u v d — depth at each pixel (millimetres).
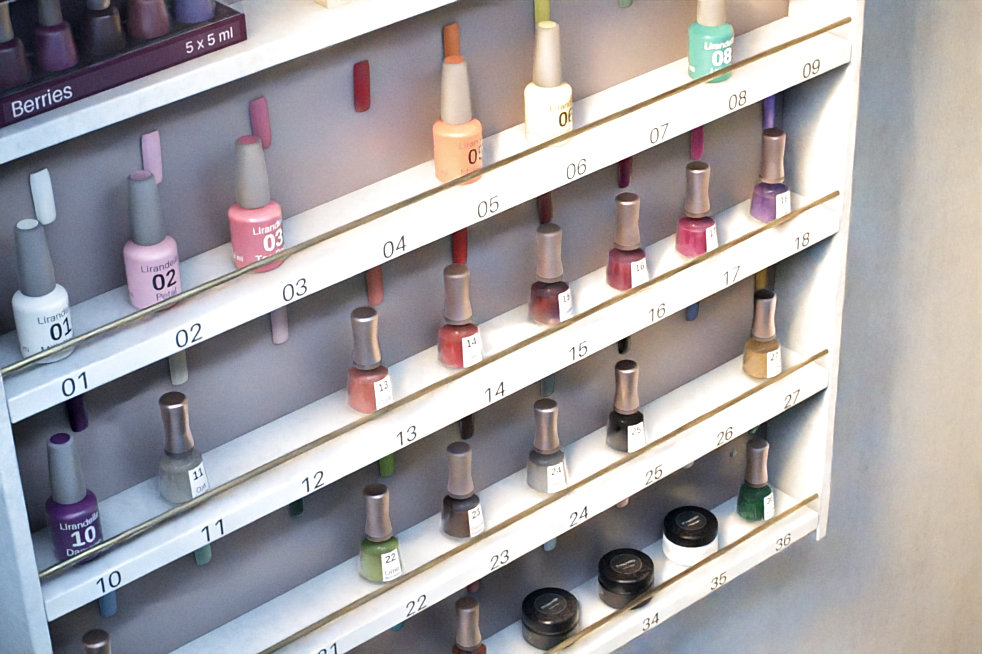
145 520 1251
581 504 1483
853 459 1841
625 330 1435
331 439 1291
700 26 1407
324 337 1338
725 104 1408
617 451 1537
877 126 1664
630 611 1597
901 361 1828
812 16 1494
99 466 1258
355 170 1298
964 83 1721
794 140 1557
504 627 1586
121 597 1313
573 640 1545
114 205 1187
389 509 1446
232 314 1194
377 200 1292
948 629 2090
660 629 1748
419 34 1288
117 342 1160
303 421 1335
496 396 1374
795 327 1634
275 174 1257
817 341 1620
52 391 1131
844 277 1584
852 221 1694
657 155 1482
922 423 1895
